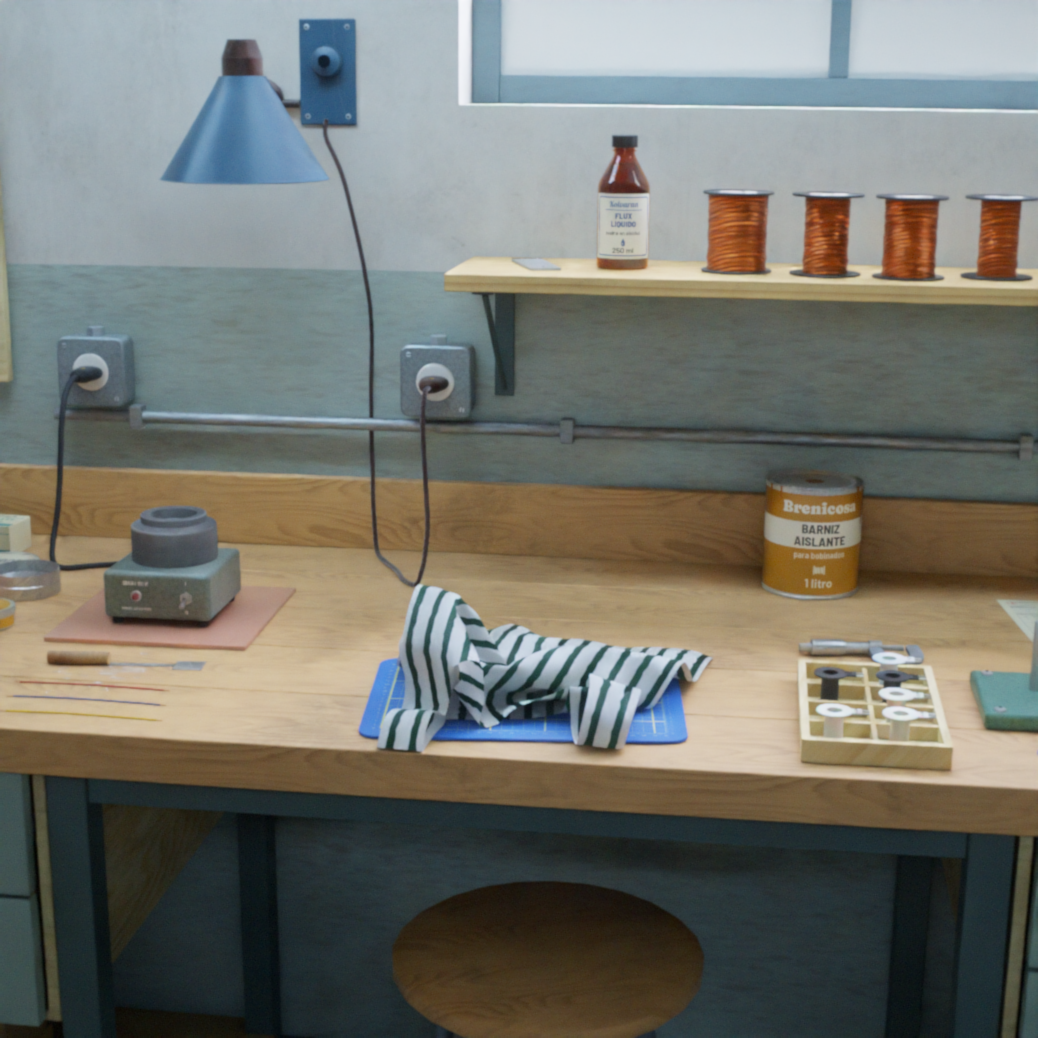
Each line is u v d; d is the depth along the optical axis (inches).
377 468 87.42
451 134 82.94
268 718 64.43
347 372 86.43
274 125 68.53
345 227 84.73
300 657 71.23
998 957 61.35
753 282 74.75
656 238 82.81
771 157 81.18
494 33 85.06
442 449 86.72
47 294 87.59
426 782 61.46
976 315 81.60
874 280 75.26
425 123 82.99
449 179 83.47
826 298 74.49
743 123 80.98
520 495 85.88
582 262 81.53
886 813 59.41
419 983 67.61
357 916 93.64
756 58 84.21
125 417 87.63
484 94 85.84
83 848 65.31
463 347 83.74
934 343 82.18
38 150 85.89
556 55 85.47
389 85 82.78
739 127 81.05
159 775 62.84
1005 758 61.05
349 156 83.86
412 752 61.32
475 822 63.06
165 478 88.21
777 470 84.67
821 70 83.93
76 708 65.26
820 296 74.50
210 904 94.70
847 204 75.84
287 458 87.94
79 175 85.91
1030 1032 61.54
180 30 83.50
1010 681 67.02
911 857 85.47
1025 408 82.32
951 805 59.02
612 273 77.02
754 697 66.99
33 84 85.12
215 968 95.63
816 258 76.29
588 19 84.85
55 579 79.37
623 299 83.69
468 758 61.02
